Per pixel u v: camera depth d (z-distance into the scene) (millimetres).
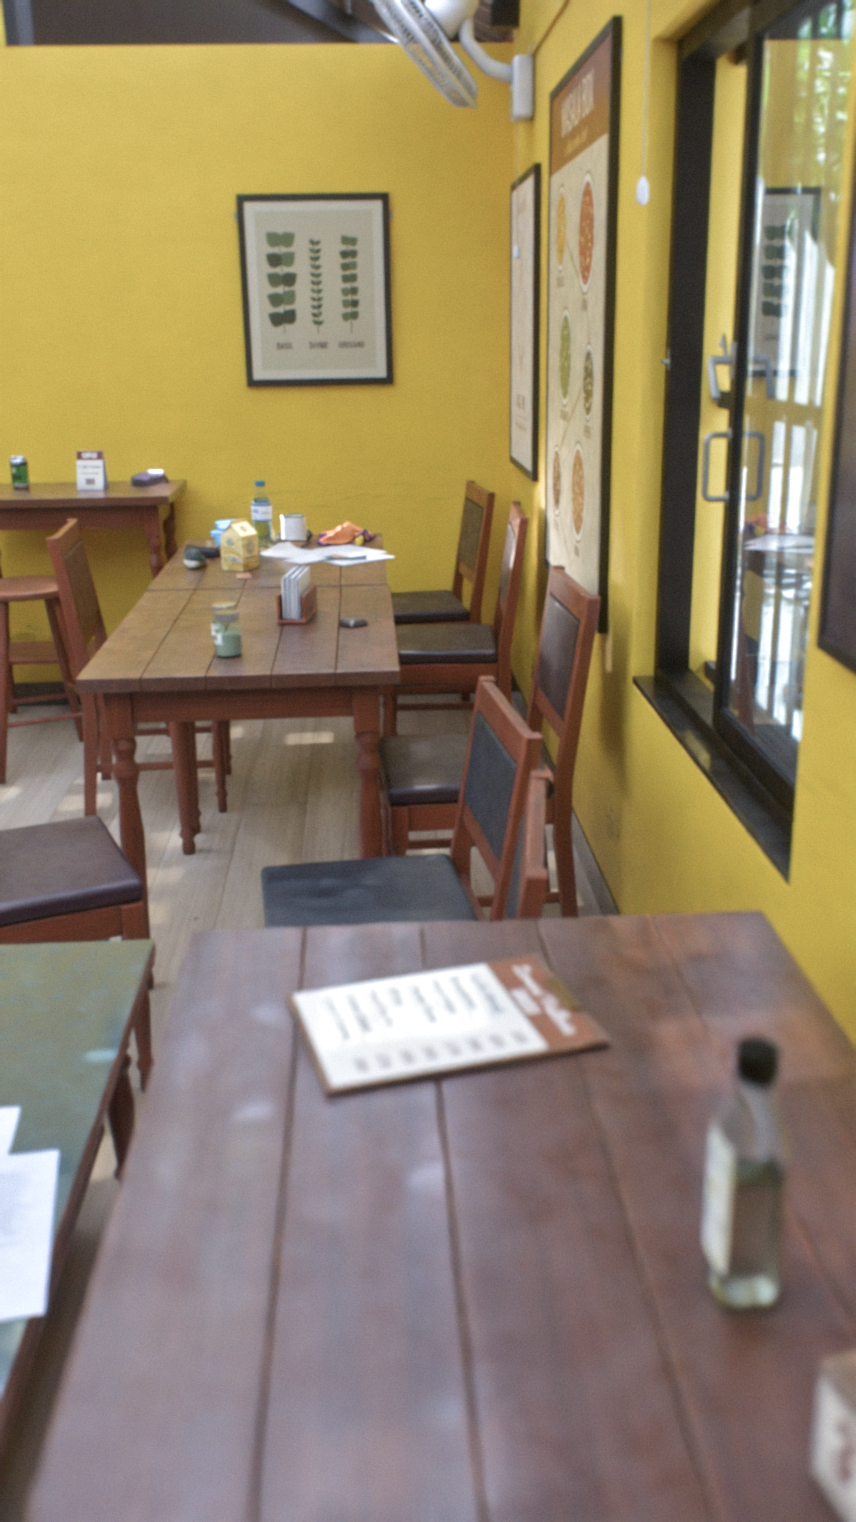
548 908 3446
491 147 4840
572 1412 879
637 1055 1306
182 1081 1274
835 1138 1168
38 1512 811
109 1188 2350
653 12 2540
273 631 3164
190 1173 1135
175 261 4906
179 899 3539
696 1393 893
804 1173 1121
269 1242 1047
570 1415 876
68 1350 1977
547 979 1435
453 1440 858
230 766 4517
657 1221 1064
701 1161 1139
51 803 4278
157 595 3618
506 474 5208
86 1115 1736
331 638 3082
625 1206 1083
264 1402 904
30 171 4789
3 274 4891
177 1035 1357
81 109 4735
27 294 4916
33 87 4705
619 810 3149
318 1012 1383
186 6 6635
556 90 3621
